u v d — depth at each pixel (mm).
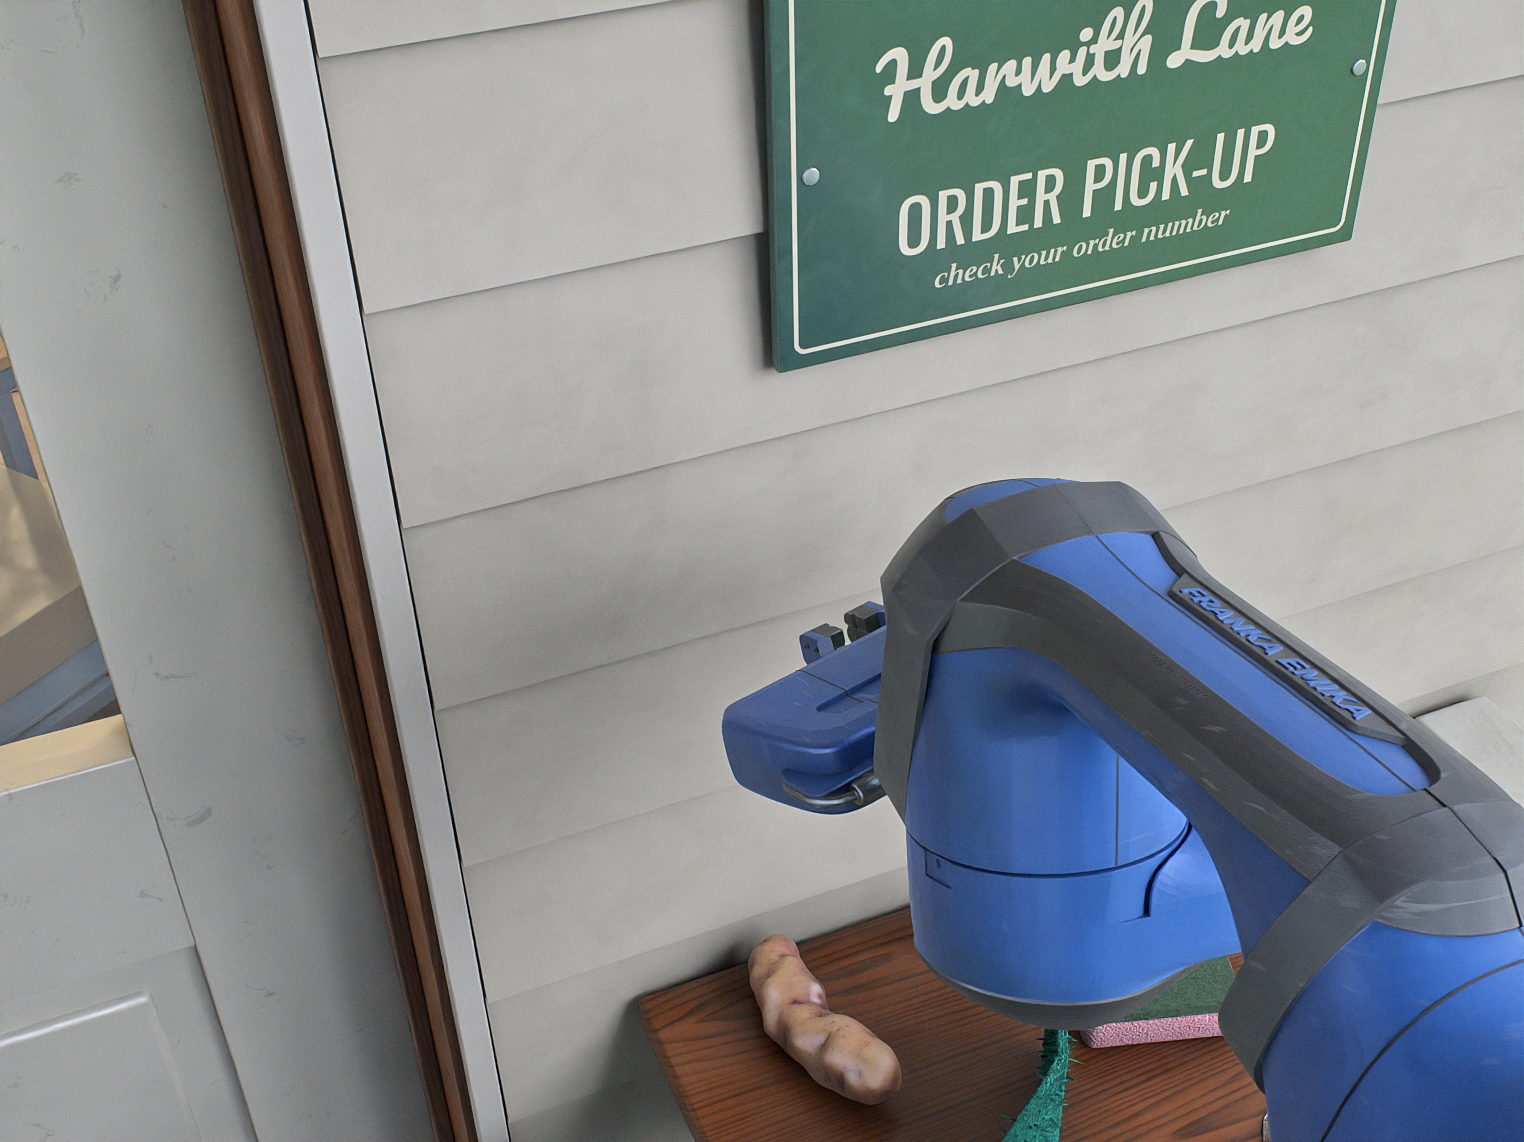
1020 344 924
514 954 1030
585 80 755
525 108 751
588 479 862
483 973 1028
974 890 569
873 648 781
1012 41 807
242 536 956
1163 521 565
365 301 765
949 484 962
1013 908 564
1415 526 1138
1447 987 389
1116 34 827
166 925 1085
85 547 924
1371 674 1208
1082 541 540
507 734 940
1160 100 858
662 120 778
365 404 791
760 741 733
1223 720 452
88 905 1053
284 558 974
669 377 852
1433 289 1031
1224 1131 999
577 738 960
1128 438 996
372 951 1165
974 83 812
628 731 971
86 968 1079
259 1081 1191
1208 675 473
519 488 850
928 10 782
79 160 815
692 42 766
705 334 848
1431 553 1157
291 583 985
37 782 993
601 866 1023
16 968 1058
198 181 841
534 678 918
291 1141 1236
